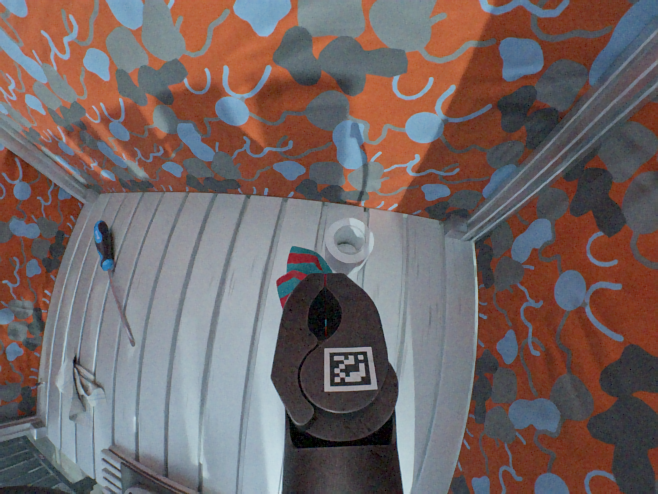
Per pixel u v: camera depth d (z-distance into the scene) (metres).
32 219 0.212
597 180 0.094
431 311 0.281
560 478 0.066
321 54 0.125
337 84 0.151
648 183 0.050
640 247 0.060
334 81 0.148
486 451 0.164
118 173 0.284
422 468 0.206
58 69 0.083
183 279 0.292
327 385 0.098
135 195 0.346
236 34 0.107
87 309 0.274
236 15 0.092
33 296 0.222
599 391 0.071
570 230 0.130
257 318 0.286
